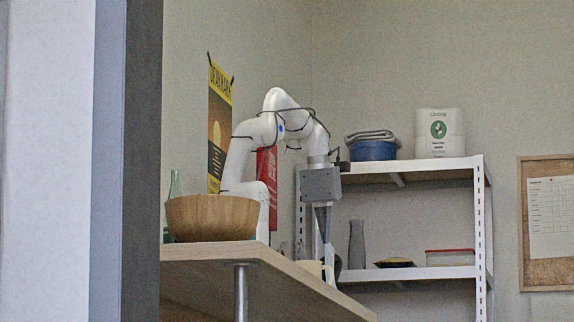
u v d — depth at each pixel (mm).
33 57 2017
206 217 3373
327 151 4579
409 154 6175
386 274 5709
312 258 6202
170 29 4319
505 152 6079
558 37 6103
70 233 1961
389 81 6247
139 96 2028
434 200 6118
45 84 2006
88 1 2010
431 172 5965
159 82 2121
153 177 2077
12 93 2016
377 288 6107
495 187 6065
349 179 6106
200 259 3319
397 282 5873
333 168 4551
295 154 5947
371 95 6256
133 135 1997
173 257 3334
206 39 4701
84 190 1966
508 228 6024
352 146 5958
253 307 4277
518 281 5979
